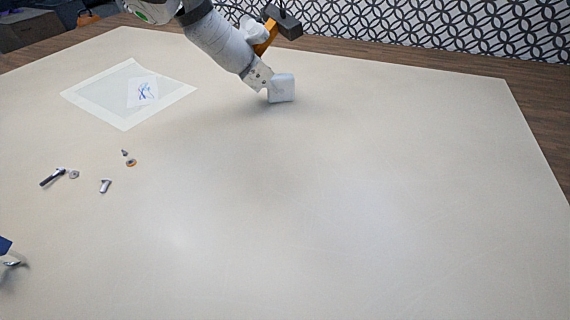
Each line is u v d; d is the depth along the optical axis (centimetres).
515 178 42.8
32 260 33.8
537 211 38.2
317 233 36.1
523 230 36.0
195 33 40.4
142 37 93.4
